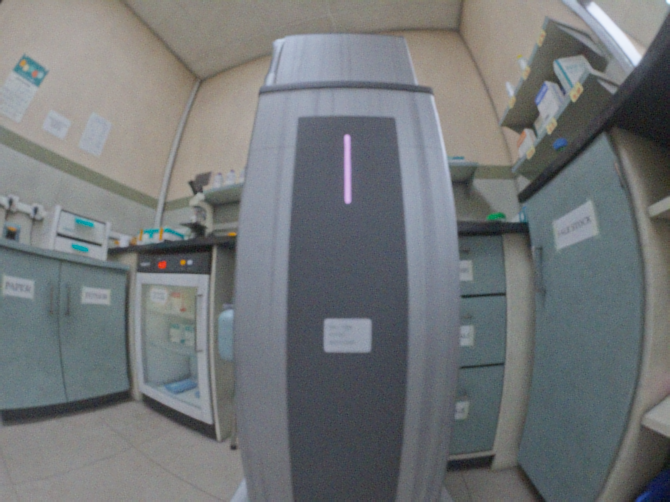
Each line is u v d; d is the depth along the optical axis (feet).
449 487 1.692
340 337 0.774
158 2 3.214
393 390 0.740
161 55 4.814
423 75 4.800
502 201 3.969
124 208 4.675
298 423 0.726
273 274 0.821
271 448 0.715
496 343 2.066
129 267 3.275
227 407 2.847
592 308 1.043
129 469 1.391
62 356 1.822
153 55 4.522
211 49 5.555
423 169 0.873
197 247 3.121
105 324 2.709
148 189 5.430
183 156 6.163
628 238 0.718
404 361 0.755
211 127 6.072
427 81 4.749
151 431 2.304
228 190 4.705
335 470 0.689
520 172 2.963
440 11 4.324
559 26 1.105
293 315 0.790
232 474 1.932
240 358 0.775
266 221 0.853
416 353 0.765
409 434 0.714
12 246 1.182
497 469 1.743
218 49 5.623
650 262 0.570
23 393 0.967
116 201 4.416
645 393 0.438
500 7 2.452
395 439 0.707
